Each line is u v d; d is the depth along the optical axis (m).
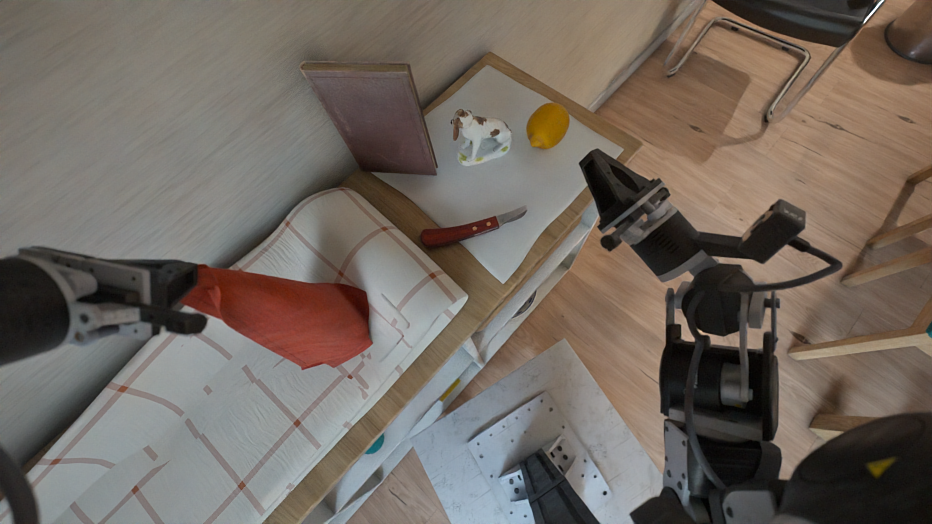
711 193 1.493
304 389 0.583
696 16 1.447
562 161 0.696
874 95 1.584
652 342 1.315
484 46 0.813
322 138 0.642
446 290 0.549
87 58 0.365
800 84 1.636
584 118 0.727
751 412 0.349
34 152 0.379
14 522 0.129
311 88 0.566
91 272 0.223
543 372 0.862
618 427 0.809
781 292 1.336
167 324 0.206
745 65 1.698
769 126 1.576
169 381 0.570
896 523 0.141
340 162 0.710
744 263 1.384
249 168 0.574
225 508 0.536
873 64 1.639
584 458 0.786
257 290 0.366
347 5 0.526
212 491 0.544
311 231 0.584
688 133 1.599
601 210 0.354
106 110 0.401
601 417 0.819
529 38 0.925
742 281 0.337
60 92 0.366
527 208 0.668
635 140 0.699
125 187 0.462
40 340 0.189
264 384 0.586
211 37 0.430
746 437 0.313
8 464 0.133
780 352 1.267
